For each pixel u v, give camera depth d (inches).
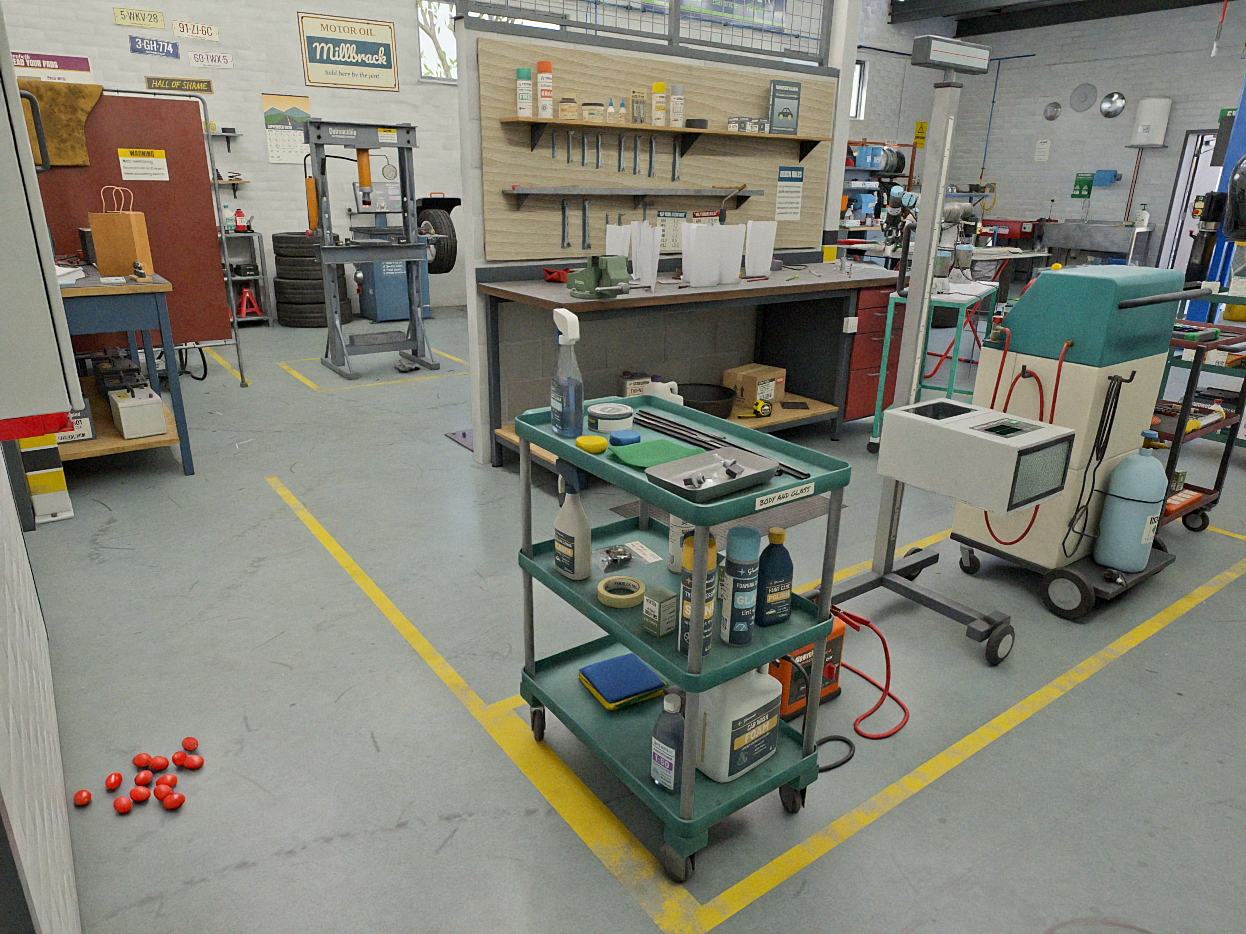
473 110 140.70
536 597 110.47
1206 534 135.17
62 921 50.20
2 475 84.46
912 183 514.54
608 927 61.84
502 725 84.43
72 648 96.55
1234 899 65.39
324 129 213.16
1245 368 169.65
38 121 54.77
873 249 243.89
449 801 74.02
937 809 74.23
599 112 148.01
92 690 88.82
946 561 123.53
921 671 95.34
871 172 393.28
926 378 241.58
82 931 60.66
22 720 52.62
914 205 161.22
